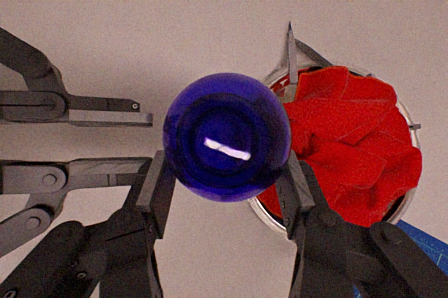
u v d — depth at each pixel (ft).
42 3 1.244
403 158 1.093
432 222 1.278
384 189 1.028
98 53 1.239
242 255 1.195
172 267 1.167
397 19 1.377
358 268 0.255
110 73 1.234
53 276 0.215
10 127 1.175
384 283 0.263
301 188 0.302
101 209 1.169
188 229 1.189
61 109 0.338
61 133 1.189
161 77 1.250
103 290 0.187
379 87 1.175
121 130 1.211
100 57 1.238
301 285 0.188
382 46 1.354
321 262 0.219
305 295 0.182
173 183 0.398
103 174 0.376
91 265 0.258
